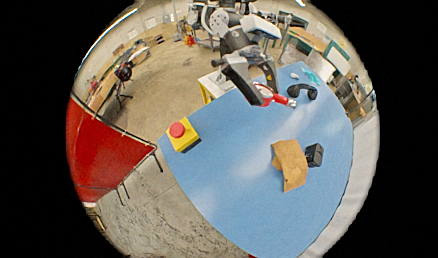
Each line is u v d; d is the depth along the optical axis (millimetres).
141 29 1535
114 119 1212
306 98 340
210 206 208
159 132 1072
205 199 215
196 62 1619
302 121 293
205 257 469
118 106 1343
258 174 237
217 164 250
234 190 224
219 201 214
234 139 273
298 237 125
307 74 427
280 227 166
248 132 280
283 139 270
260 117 298
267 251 124
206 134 280
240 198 215
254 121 293
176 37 2297
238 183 231
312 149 216
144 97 1329
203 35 2652
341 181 174
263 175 235
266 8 1631
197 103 1207
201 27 151
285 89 351
